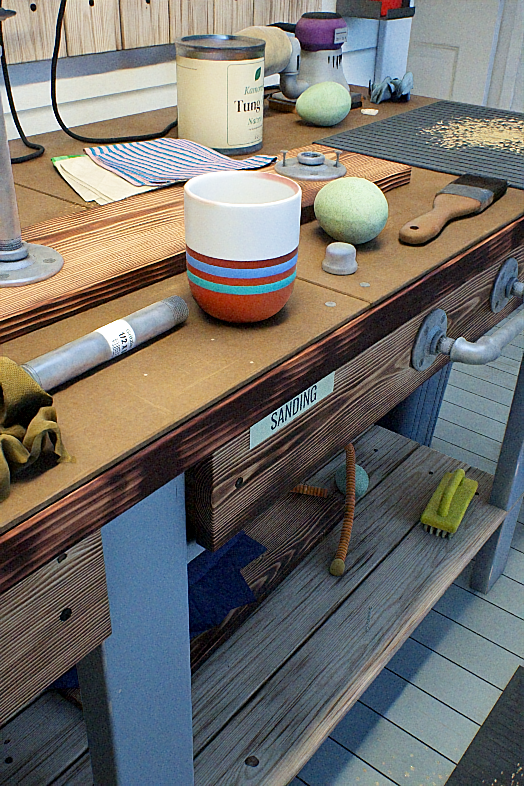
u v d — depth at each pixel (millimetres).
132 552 538
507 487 1404
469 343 747
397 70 1665
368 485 1479
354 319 599
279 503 1398
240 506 594
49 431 406
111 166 855
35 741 1005
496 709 1314
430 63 2546
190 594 1187
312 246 710
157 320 537
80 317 573
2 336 532
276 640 1158
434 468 1532
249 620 1189
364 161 891
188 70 920
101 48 1043
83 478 414
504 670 1389
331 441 682
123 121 1103
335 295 620
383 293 626
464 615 1496
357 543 1342
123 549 528
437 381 1722
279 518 1363
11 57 945
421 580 1271
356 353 614
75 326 560
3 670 444
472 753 1243
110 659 563
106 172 844
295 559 1278
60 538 412
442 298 769
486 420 2083
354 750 1247
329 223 693
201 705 1059
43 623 457
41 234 662
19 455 397
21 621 441
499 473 1402
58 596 459
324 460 684
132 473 442
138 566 549
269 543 1308
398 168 870
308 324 574
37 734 1014
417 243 714
